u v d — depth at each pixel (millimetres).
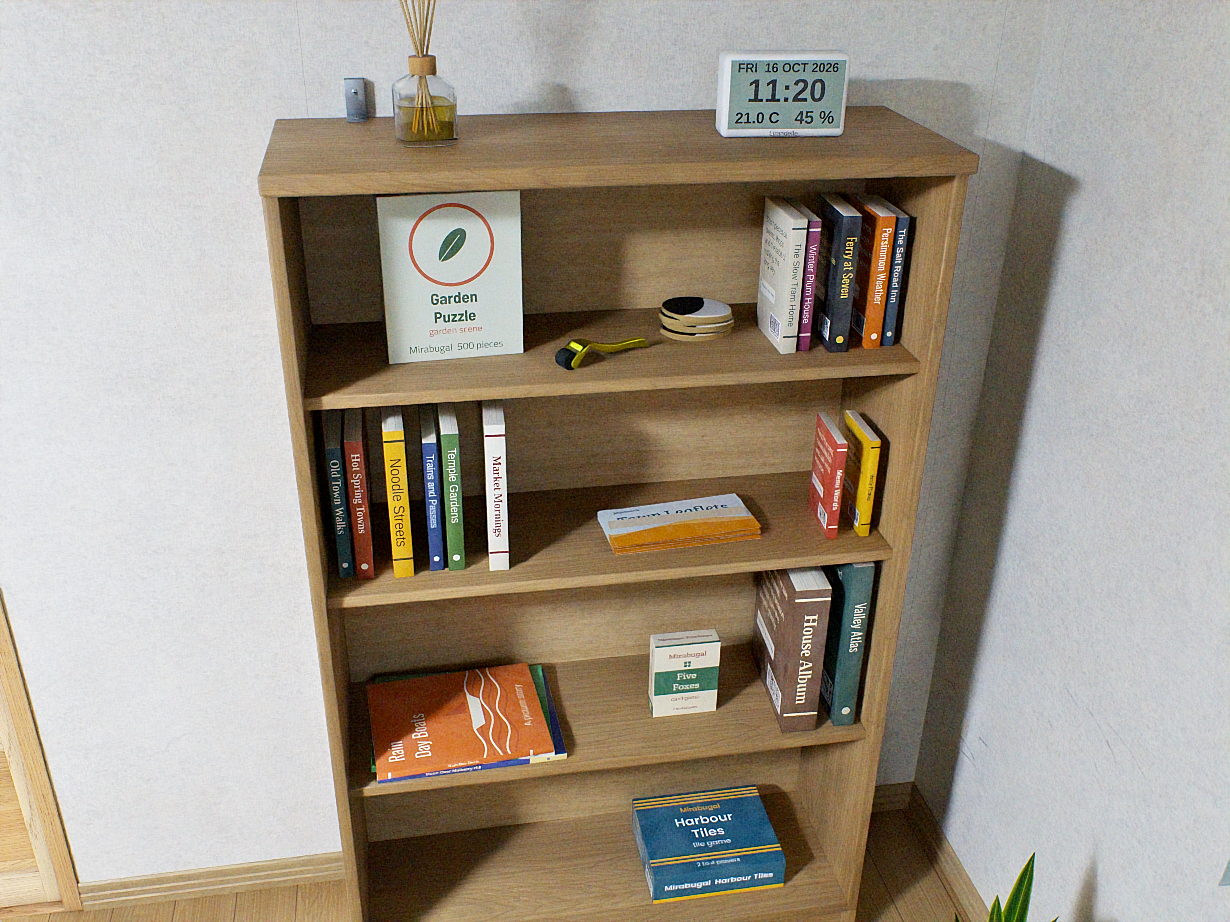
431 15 1326
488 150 1343
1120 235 1479
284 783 1972
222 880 2037
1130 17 1428
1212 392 1331
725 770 2114
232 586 1785
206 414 1653
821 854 2031
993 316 1806
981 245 1748
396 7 1456
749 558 1623
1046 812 1759
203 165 1500
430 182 1262
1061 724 1700
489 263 1458
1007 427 1791
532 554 1624
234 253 1558
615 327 1609
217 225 1537
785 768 2138
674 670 1783
